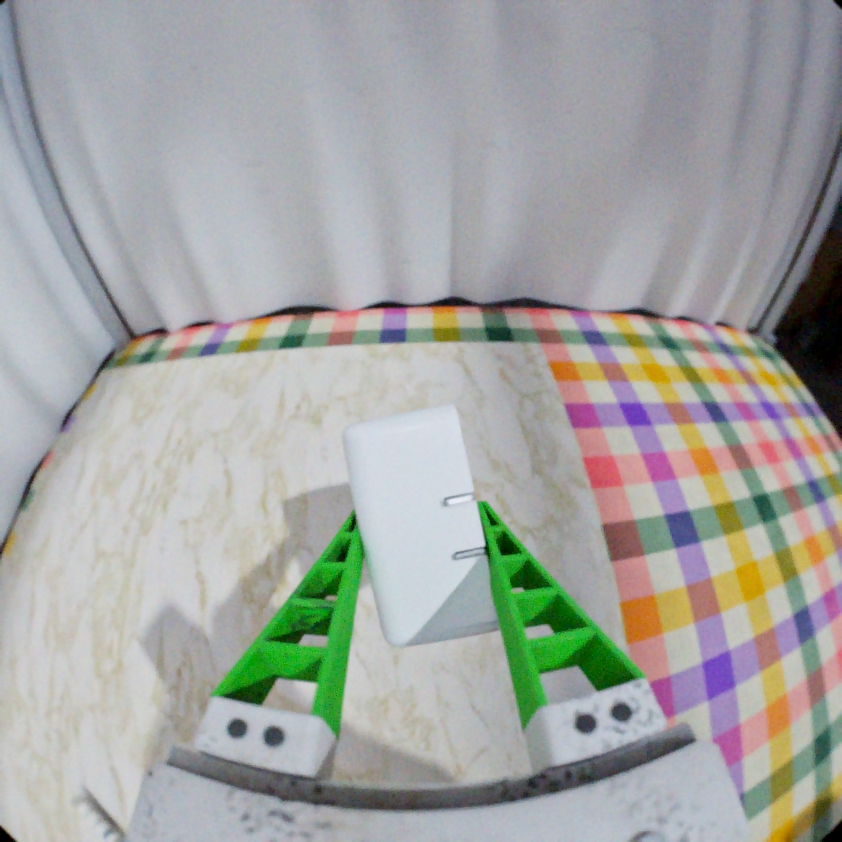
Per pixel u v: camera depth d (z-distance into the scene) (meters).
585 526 0.243
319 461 0.293
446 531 0.098
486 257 0.404
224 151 0.283
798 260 0.302
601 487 0.266
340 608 0.073
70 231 0.284
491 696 0.167
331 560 0.096
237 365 0.388
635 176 0.292
